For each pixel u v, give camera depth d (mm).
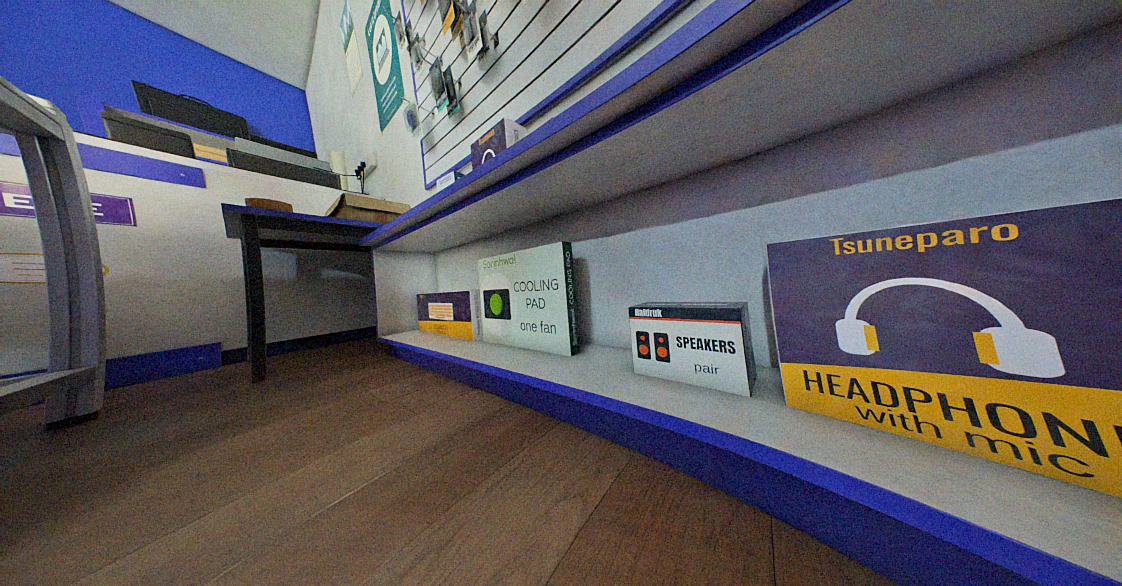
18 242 1069
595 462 370
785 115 355
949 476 242
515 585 242
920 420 277
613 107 324
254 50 2665
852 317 293
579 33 664
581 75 661
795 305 317
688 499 308
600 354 584
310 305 1452
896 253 276
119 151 1173
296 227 1026
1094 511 229
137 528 395
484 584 246
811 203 416
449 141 1114
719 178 487
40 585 356
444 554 273
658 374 428
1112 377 238
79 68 2334
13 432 839
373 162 1788
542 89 752
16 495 538
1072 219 240
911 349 275
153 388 1053
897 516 222
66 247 813
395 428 511
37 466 623
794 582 244
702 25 248
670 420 316
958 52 309
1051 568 197
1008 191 339
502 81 871
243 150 1417
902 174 371
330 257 1521
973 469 252
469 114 1016
